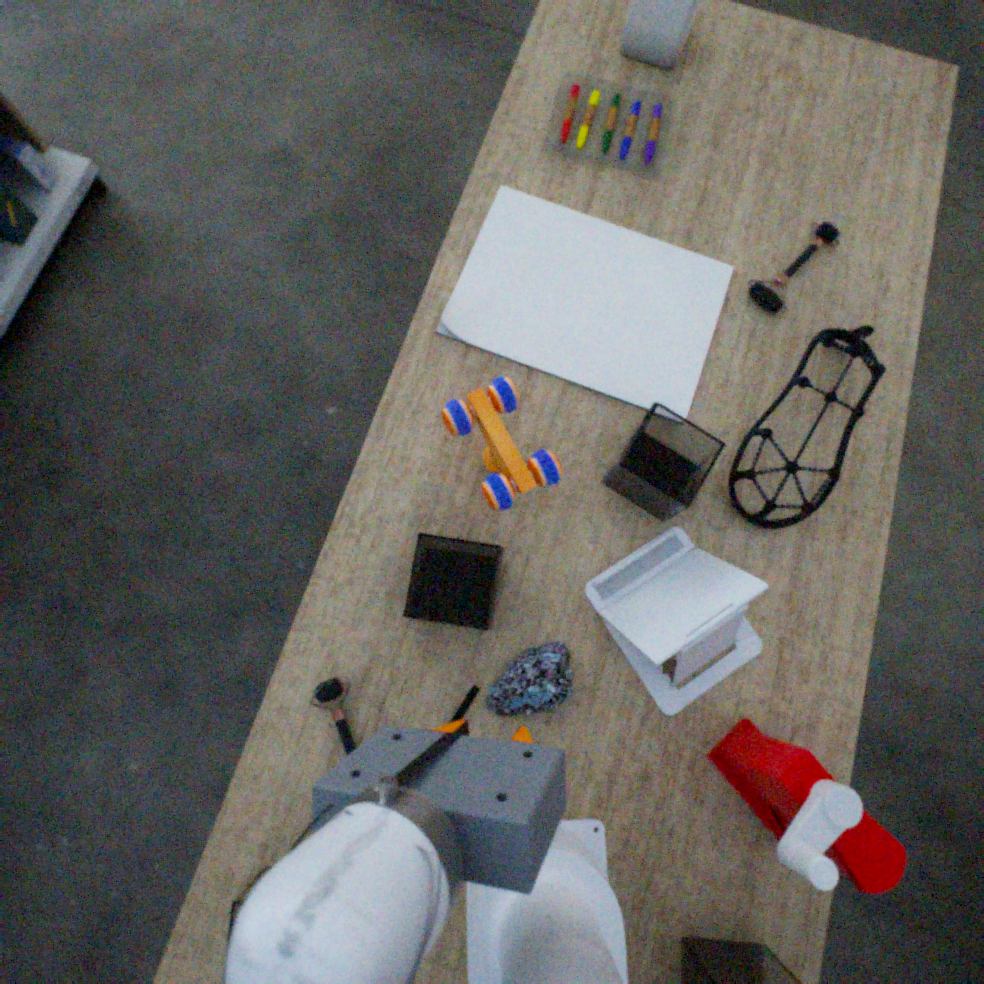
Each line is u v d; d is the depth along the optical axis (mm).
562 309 693
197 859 1386
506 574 623
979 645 1562
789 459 664
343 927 240
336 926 240
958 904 1413
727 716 596
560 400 672
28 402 1640
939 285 1822
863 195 753
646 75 788
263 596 1534
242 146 1864
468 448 655
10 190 1664
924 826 1452
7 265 1607
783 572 633
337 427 1651
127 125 1871
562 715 591
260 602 1531
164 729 1451
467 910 543
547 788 361
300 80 1933
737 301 710
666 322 694
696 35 807
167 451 1619
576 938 394
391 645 602
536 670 573
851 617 624
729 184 750
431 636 606
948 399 1730
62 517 1567
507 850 326
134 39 1954
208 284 1744
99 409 1642
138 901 1361
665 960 543
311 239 1791
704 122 772
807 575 633
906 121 783
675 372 679
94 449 1614
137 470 1604
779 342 698
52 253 1730
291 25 1987
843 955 1380
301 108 1906
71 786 1414
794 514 649
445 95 1936
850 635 619
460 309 689
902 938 1392
